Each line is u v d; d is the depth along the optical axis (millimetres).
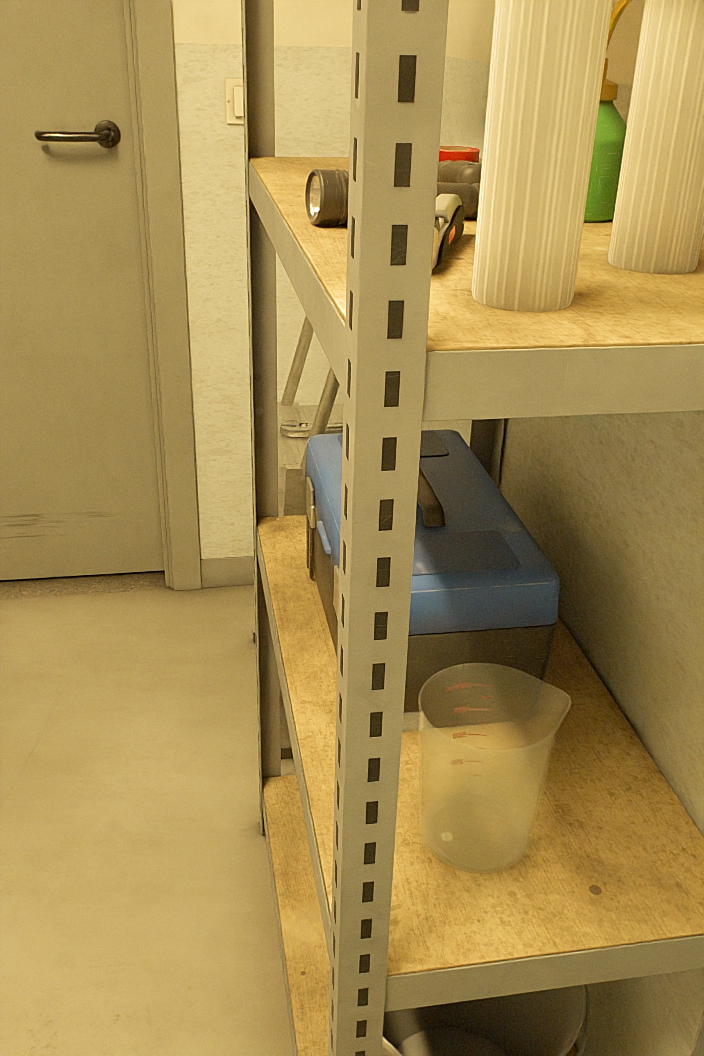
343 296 616
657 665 986
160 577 2451
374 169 474
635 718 1043
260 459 1401
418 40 451
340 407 1905
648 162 666
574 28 524
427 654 967
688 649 922
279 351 2171
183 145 1942
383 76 455
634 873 855
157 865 1625
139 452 2308
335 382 1576
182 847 1661
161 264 2029
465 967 768
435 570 951
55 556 2396
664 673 972
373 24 445
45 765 1832
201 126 1932
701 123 648
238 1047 1343
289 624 1189
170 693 2035
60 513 2345
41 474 2292
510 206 570
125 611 2308
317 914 1422
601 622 1116
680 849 881
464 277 670
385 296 504
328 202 793
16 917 1524
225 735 1922
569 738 1014
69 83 1927
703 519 882
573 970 792
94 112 1958
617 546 1063
